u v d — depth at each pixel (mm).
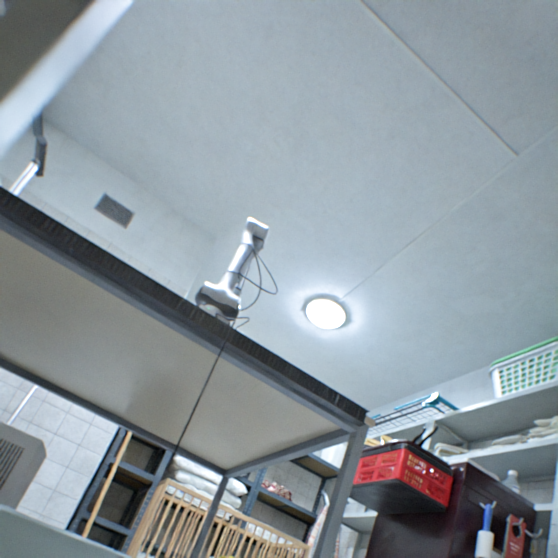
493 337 3152
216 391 1383
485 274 2708
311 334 3904
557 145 1973
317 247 2994
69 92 2616
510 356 2698
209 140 2568
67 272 1066
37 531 128
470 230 2485
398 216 2568
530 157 2053
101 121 2716
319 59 2006
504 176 2167
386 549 1908
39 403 2524
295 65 2062
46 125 2866
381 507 1941
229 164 2663
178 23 2081
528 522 1823
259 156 2544
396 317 3326
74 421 2587
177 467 3650
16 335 1576
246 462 1966
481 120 1983
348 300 3348
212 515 2138
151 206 3083
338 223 2760
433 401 2969
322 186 2571
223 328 1043
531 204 2240
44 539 130
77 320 1285
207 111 2415
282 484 4496
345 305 3409
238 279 1230
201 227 3217
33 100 294
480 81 1866
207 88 2304
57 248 953
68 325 1339
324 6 1830
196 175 2821
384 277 3018
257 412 1415
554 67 1743
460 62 1834
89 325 1286
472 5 1669
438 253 2694
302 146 2399
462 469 1733
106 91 2524
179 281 3065
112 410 1992
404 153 2240
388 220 2615
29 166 1455
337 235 2845
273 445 1639
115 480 3791
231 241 3235
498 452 2446
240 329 4244
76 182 2880
